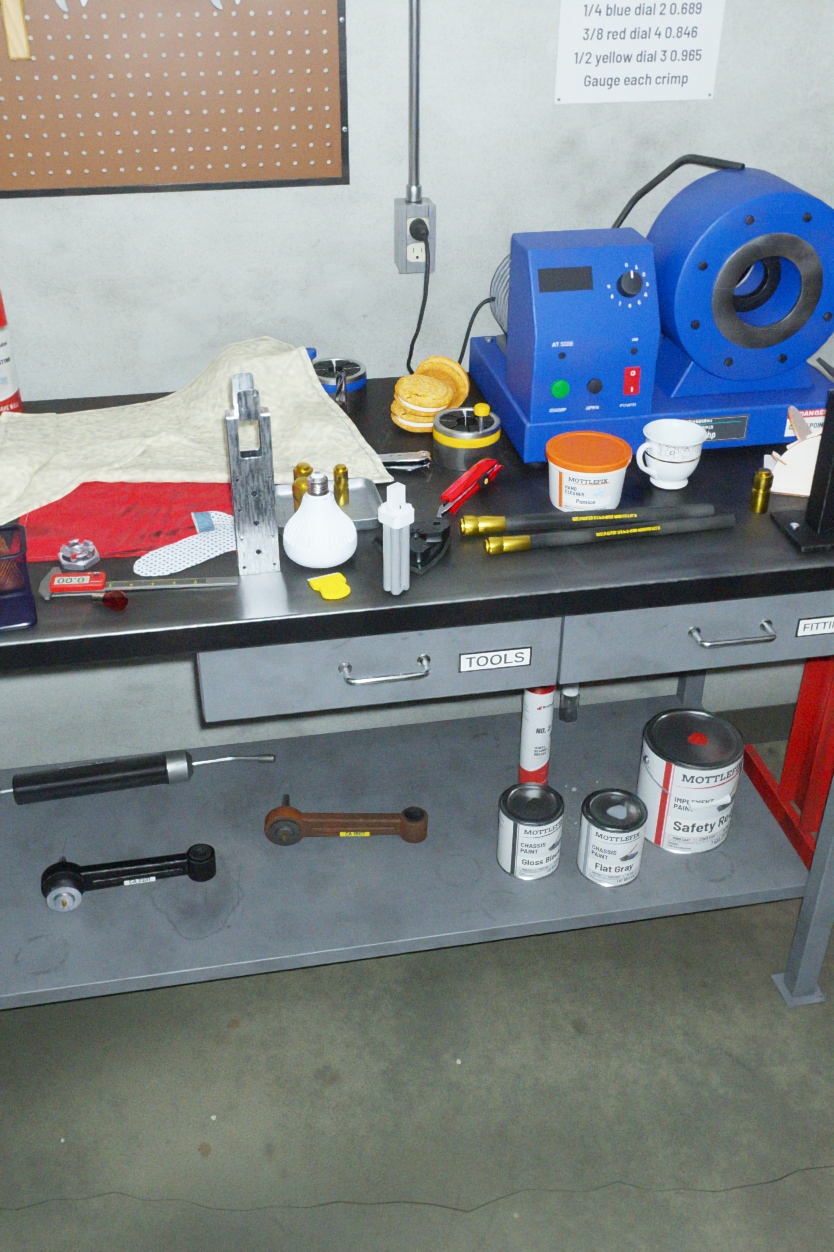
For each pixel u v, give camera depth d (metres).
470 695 2.477
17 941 1.941
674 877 2.066
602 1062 1.994
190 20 1.716
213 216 1.887
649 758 2.068
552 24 1.829
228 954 1.921
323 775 2.285
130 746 2.390
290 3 1.727
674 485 1.720
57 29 1.692
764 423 1.799
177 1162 1.841
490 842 2.136
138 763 2.223
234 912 1.995
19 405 1.904
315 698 1.556
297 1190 1.804
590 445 1.664
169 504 1.676
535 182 1.950
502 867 2.078
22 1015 2.067
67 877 1.983
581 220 1.997
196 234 1.896
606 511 1.619
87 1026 2.049
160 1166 1.836
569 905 2.012
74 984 1.870
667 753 2.044
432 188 1.925
